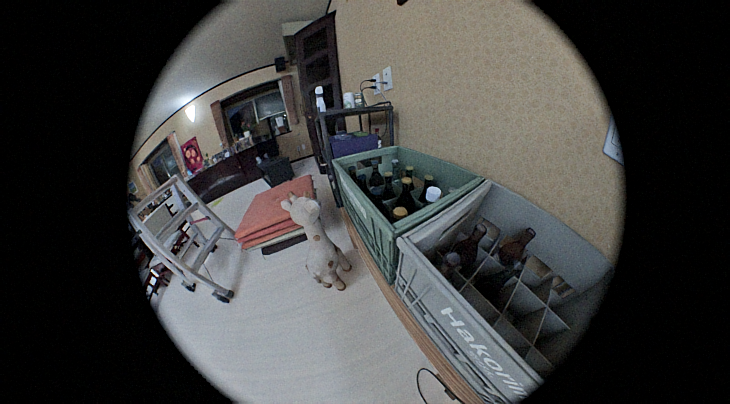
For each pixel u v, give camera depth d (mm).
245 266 567
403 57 347
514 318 130
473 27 107
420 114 434
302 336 316
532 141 151
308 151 2744
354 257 687
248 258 625
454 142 359
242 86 1228
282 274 570
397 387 159
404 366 229
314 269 384
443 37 186
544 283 117
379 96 607
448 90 288
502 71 134
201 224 914
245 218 577
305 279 562
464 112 282
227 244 701
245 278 496
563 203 109
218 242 702
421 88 368
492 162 267
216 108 1038
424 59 287
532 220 163
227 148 1551
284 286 511
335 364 237
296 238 734
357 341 326
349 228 483
